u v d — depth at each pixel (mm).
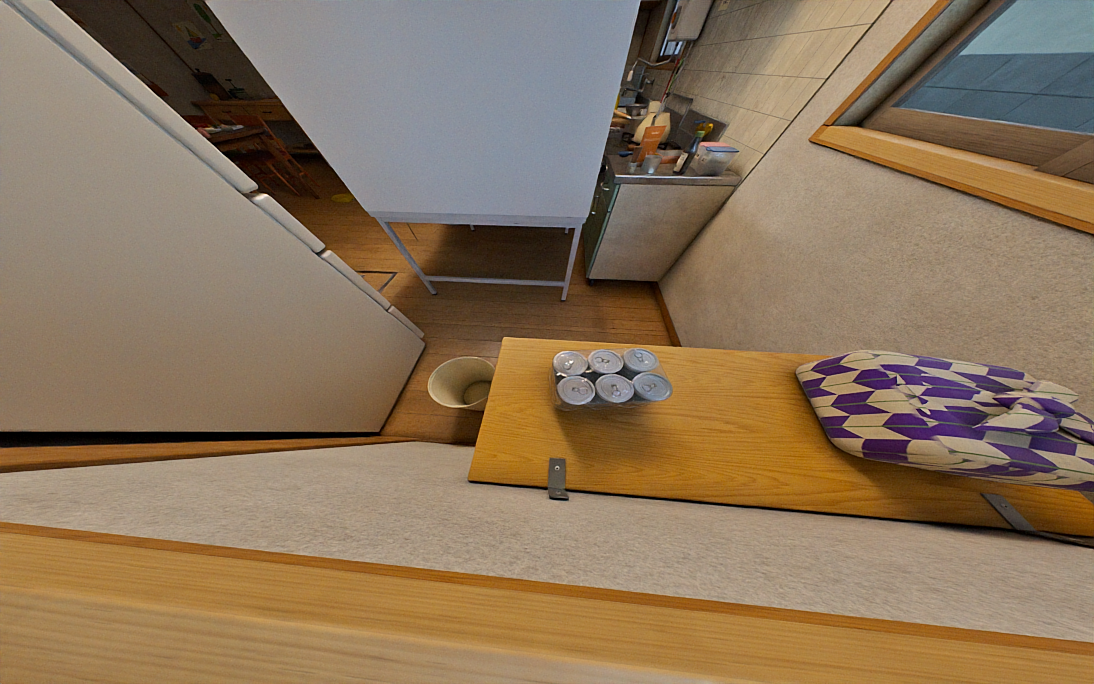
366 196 937
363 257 1962
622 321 1466
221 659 71
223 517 161
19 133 287
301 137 3726
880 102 602
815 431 352
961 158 430
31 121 292
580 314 1509
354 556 127
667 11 2005
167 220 402
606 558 145
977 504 293
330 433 969
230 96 3184
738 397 388
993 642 91
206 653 72
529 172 804
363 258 1953
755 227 869
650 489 305
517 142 723
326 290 701
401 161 801
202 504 179
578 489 306
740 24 1051
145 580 89
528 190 864
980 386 275
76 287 331
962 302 418
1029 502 295
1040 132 395
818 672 72
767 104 864
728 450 335
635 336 1386
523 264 1885
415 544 144
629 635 81
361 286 830
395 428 1042
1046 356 343
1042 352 347
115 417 372
